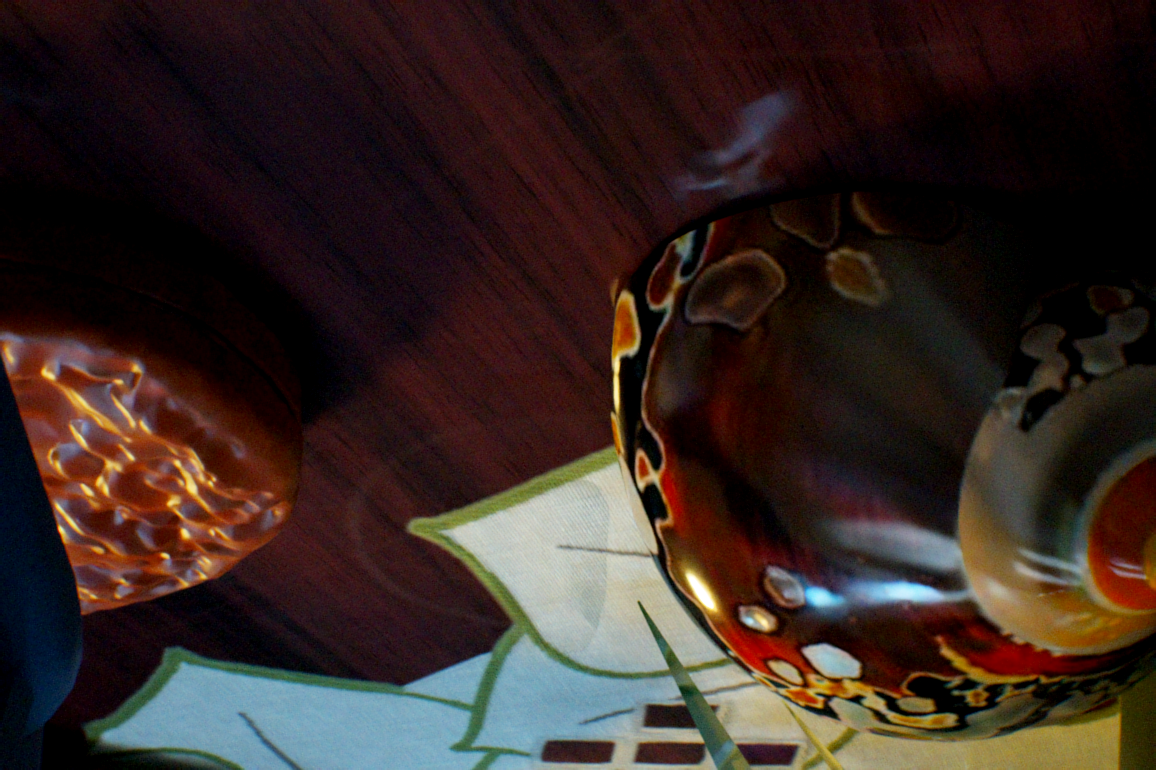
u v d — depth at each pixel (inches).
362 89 8.02
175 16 7.66
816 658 8.95
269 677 12.35
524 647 12.03
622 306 9.03
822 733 13.10
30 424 8.83
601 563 11.18
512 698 12.61
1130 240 8.86
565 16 7.69
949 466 8.36
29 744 4.08
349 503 10.69
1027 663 8.73
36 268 8.52
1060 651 8.65
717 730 7.21
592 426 10.08
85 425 8.86
